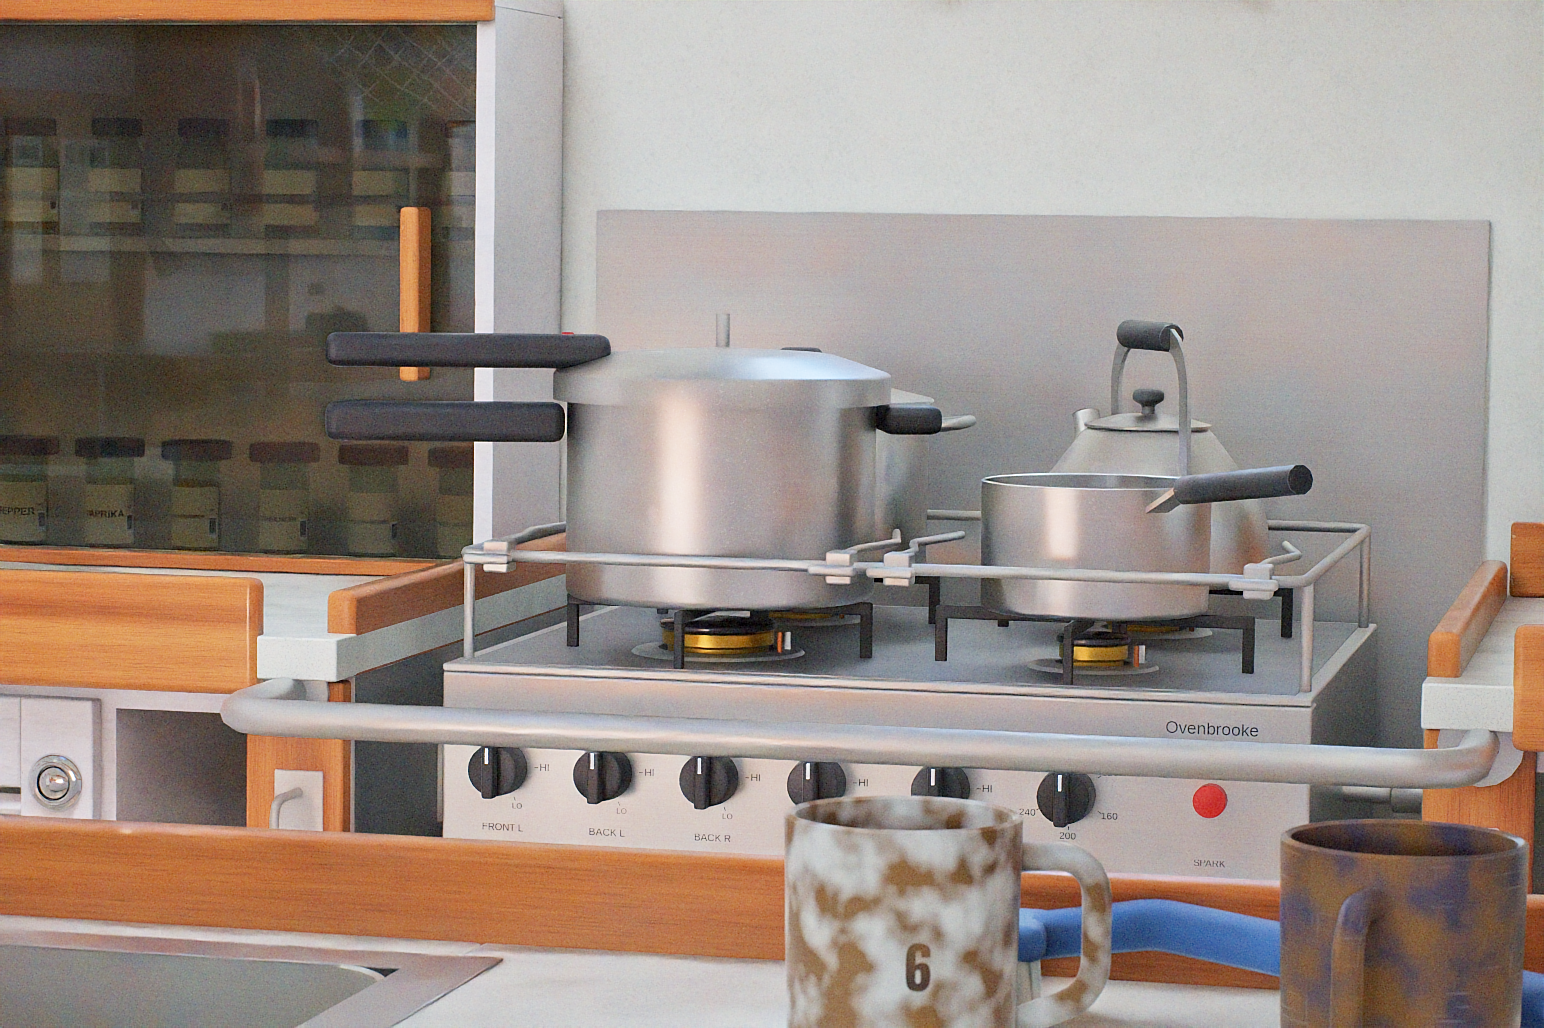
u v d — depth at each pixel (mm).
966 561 3239
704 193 3276
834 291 3249
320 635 2728
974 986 1311
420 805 2889
